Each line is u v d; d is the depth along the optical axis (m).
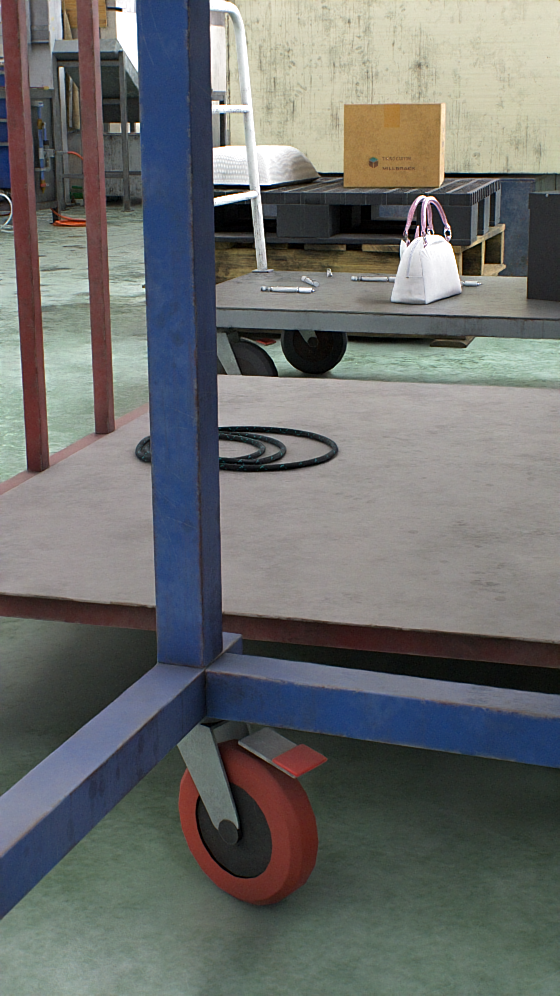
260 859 1.275
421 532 1.709
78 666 1.865
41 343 1.985
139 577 1.555
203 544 1.217
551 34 5.273
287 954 1.230
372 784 1.535
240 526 1.740
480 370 3.898
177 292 1.161
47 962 1.221
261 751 1.248
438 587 1.515
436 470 1.996
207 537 1.224
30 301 1.954
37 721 1.699
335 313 3.135
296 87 5.581
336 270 4.310
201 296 1.169
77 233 8.181
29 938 1.257
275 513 1.793
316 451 2.111
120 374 3.885
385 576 1.551
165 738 1.175
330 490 1.898
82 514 1.796
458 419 2.316
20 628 2.002
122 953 1.233
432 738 1.183
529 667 1.849
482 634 1.380
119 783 1.098
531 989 1.179
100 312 2.196
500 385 3.689
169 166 1.136
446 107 5.444
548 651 1.392
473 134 5.442
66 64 9.707
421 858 1.384
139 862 1.381
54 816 1.002
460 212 4.147
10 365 4.034
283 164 4.509
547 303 3.217
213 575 1.244
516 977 1.195
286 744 1.264
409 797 1.505
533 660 1.399
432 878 1.348
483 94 5.394
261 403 2.453
